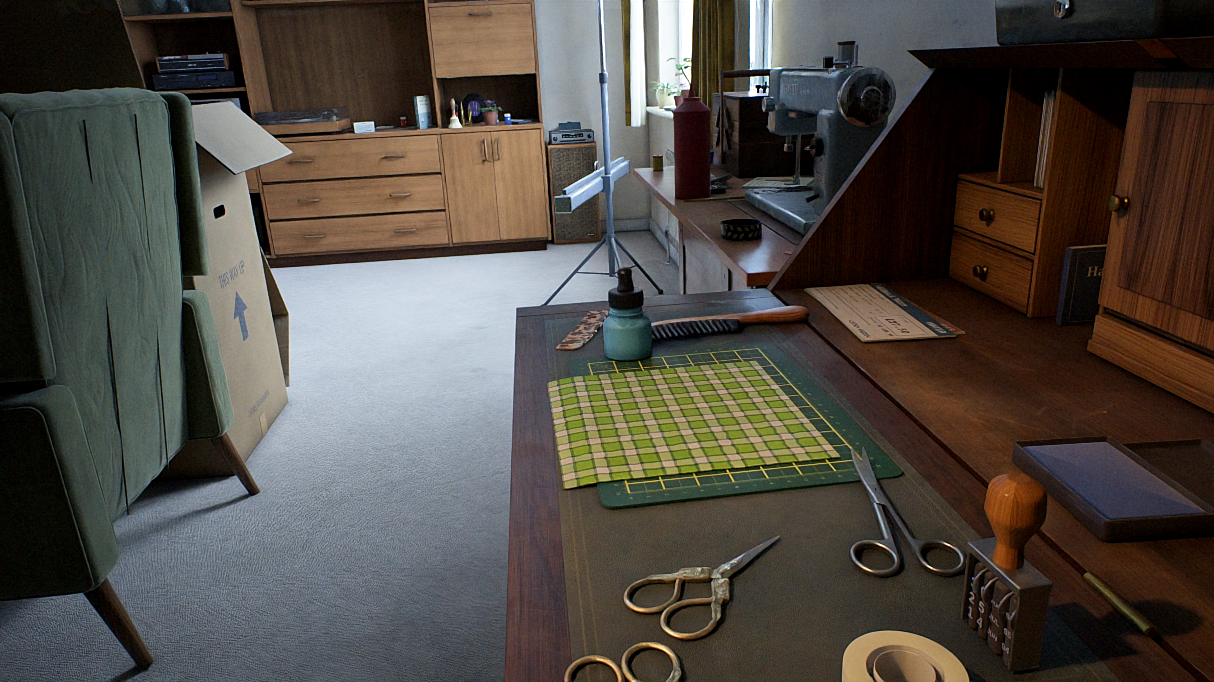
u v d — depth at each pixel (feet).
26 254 4.099
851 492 1.840
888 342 2.769
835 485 1.874
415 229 15.335
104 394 5.112
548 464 2.052
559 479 1.972
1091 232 2.848
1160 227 2.239
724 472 1.945
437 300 12.789
